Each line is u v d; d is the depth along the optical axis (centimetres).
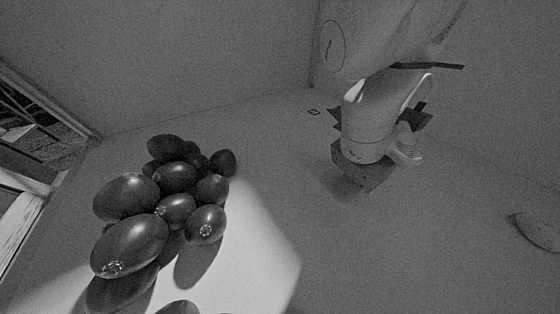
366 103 12.8
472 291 19.2
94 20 30.3
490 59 36.6
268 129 52.9
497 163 43.7
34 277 17.6
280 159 40.8
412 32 7.2
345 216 28.4
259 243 23.9
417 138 54.6
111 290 13.8
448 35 8.0
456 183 36.6
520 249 23.7
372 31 6.6
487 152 44.8
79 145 144.9
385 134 14.7
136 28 35.5
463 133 48.1
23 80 27.1
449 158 45.4
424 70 9.8
